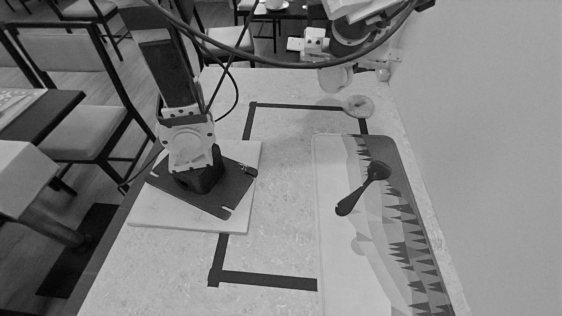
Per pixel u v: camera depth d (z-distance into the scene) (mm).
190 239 435
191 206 464
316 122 623
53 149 1155
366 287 377
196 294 379
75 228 1389
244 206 461
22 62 1291
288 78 753
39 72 1279
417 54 557
